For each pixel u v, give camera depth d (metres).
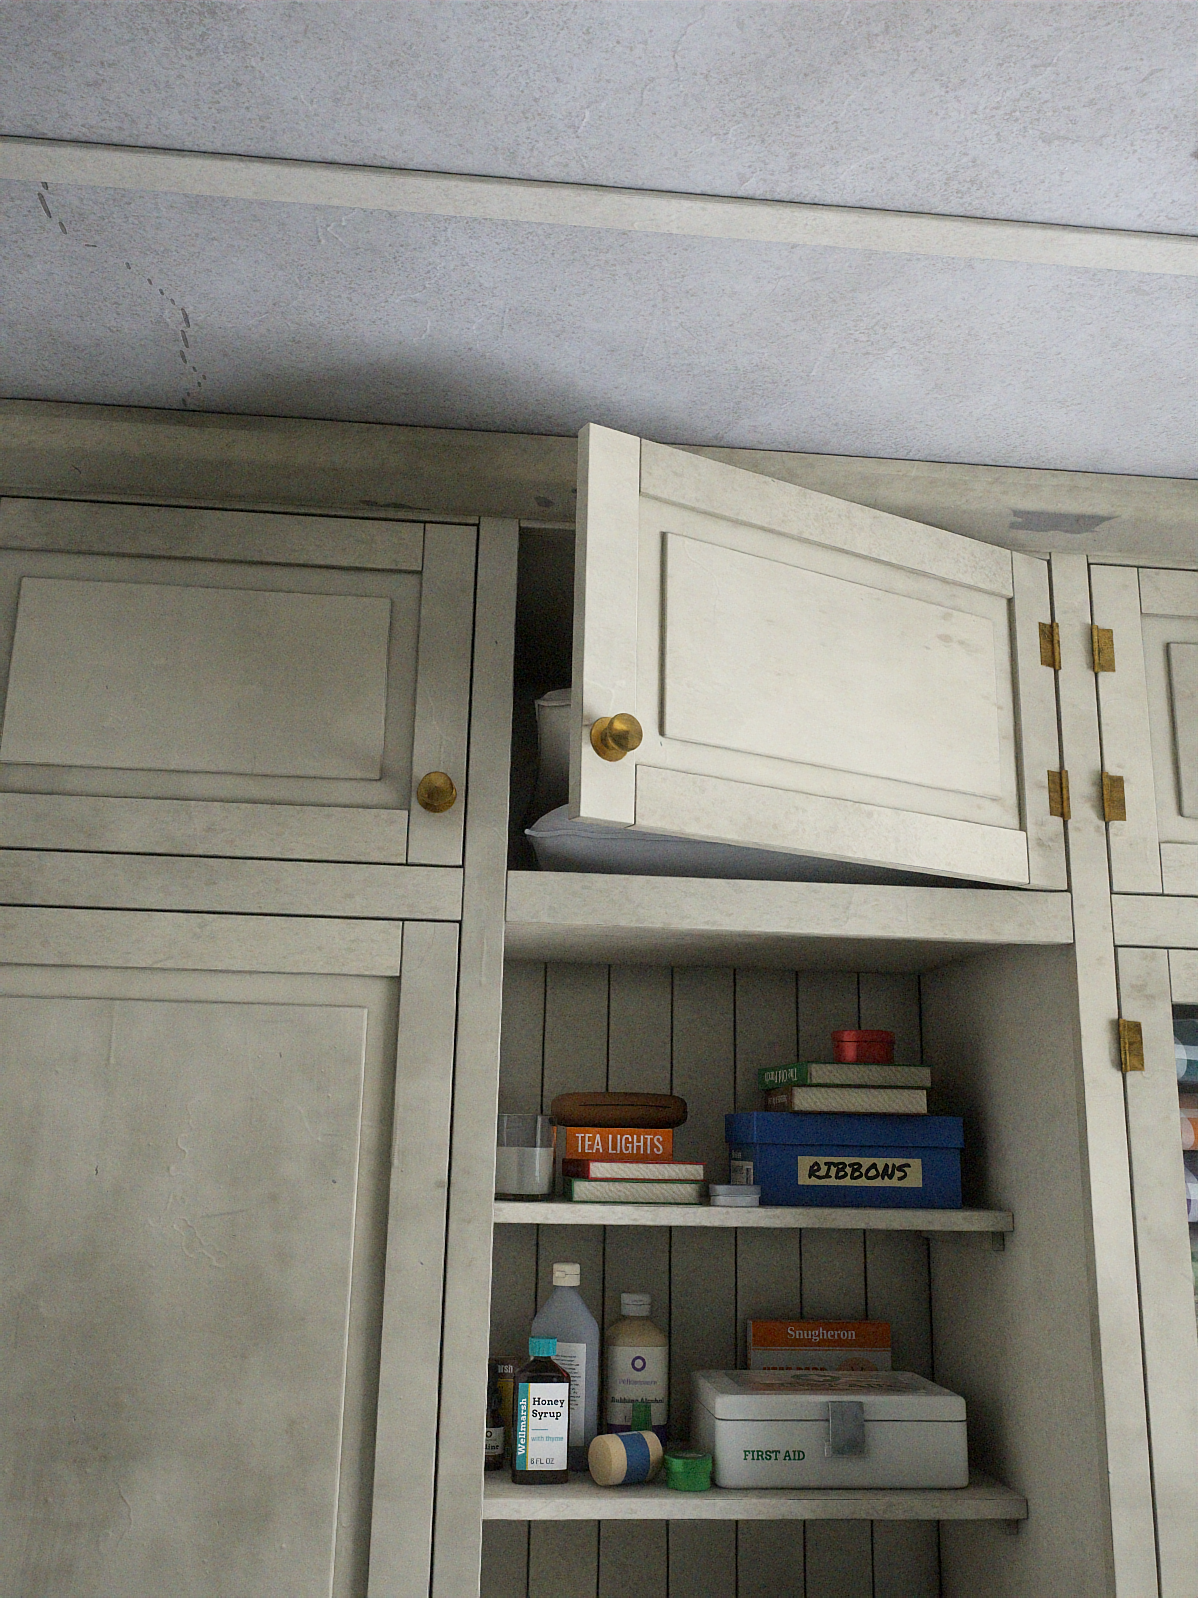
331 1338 1.210
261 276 1.143
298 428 1.364
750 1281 1.724
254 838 1.306
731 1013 1.801
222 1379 1.194
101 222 1.080
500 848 1.326
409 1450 1.193
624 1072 1.770
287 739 1.333
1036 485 1.432
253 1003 1.273
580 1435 1.509
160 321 1.210
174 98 0.949
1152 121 0.950
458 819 1.329
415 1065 1.270
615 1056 1.773
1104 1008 1.346
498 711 1.358
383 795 1.334
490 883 1.317
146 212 1.067
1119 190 1.018
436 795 1.303
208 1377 1.193
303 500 1.384
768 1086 1.691
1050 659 1.425
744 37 0.886
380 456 1.376
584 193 1.023
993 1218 1.496
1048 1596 1.374
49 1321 1.191
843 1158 1.554
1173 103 0.933
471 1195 1.248
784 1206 1.517
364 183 1.017
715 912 1.332
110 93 0.946
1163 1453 1.253
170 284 1.157
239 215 1.068
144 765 1.314
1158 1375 1.269
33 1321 1.190
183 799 1.315
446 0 0.862
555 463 1.390
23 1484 1.160
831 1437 1.450
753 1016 1.803
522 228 1.076
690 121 0.959
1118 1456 1.248
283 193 1.030
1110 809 1.389
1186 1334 1.280
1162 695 1.440
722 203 1.032
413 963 1.292
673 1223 1.462
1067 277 1.120
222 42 0.899
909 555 1.356
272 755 1.328
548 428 1.376
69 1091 1.238
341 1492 1.186
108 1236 1.212
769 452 1.406
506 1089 1.750
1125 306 1.157
